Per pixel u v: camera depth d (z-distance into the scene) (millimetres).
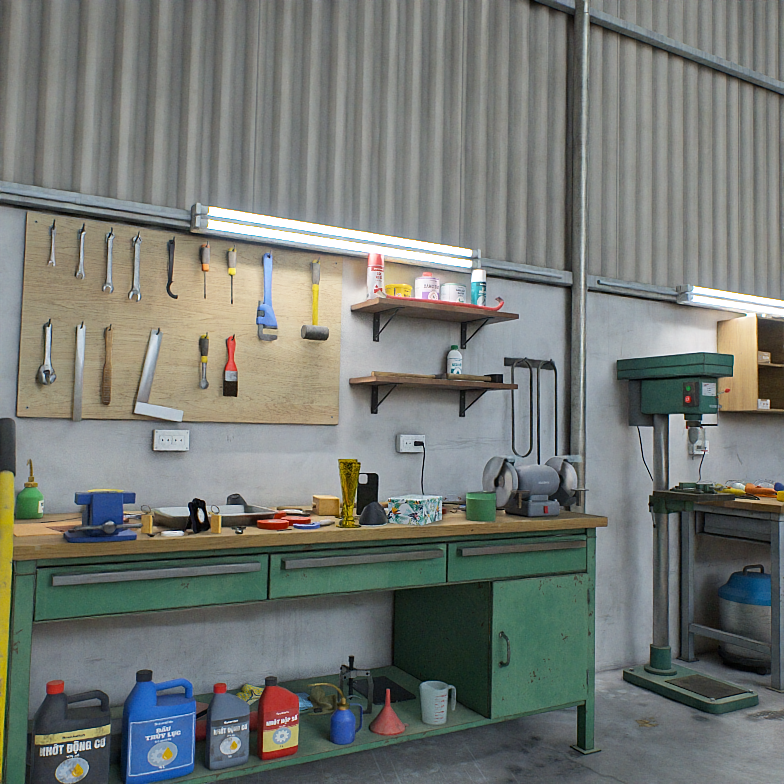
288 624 2930
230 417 2828
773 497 3915
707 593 4097
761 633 3704
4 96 2522
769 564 4361
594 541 2816
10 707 1864
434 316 3214
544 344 3606
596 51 3851
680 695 3297
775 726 3050
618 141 3900
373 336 3152
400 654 3073
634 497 3857
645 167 3997
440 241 3355
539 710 2667
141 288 2688
